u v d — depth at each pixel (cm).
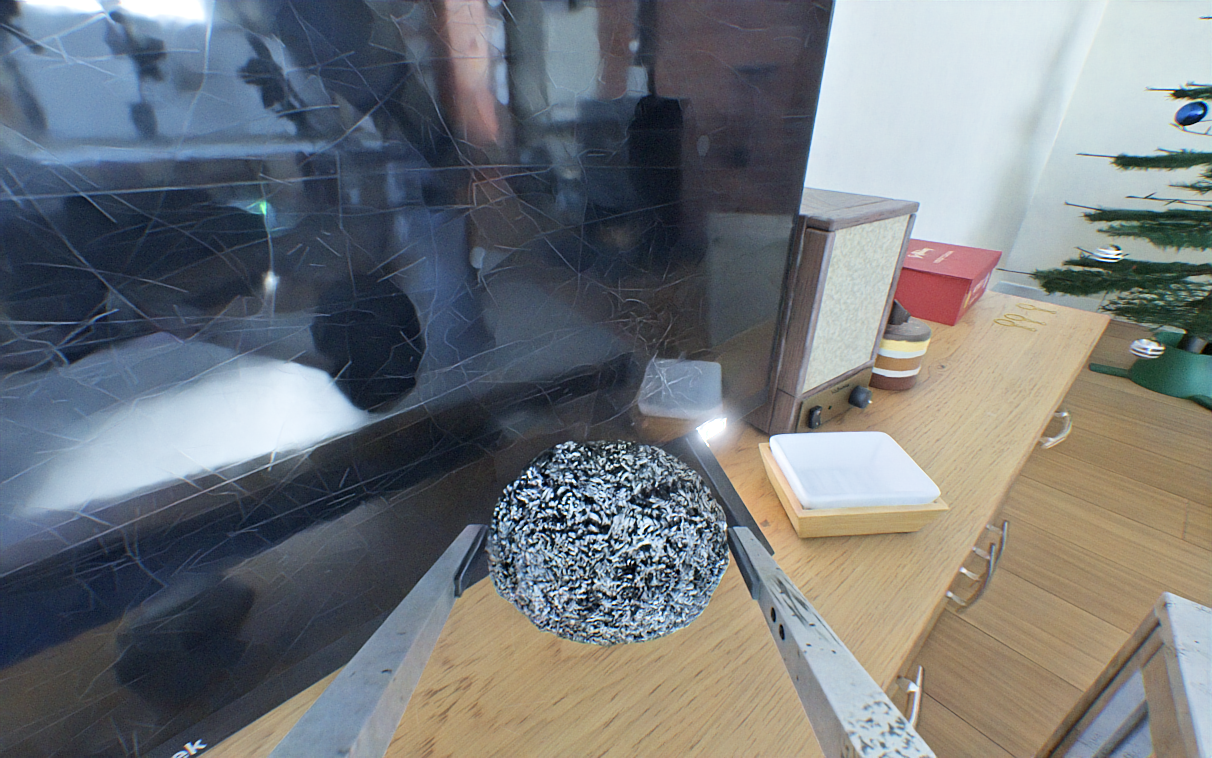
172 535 18.4
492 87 20.4
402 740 27.9
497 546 15.8
